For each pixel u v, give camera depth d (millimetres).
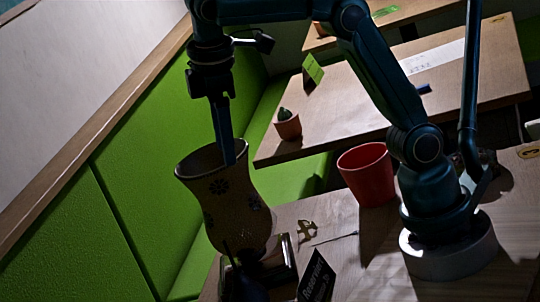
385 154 1512
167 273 2187
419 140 1169
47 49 2018
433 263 1215
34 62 1948
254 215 1393
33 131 1869
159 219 2221
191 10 1077
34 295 1621
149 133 2298
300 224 1555
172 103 2507
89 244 1855
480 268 1217
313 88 2329
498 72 1928
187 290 2119
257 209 1399
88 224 1872
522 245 1238
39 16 2023
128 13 2519
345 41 1127
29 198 1694
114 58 2349
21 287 1589
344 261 1411
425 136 1171
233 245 1393
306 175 2499
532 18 3043
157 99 2409
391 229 1451
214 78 1104
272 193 2471
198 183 1347
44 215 1719
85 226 1858
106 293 1873
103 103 2205
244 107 3170
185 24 2798
